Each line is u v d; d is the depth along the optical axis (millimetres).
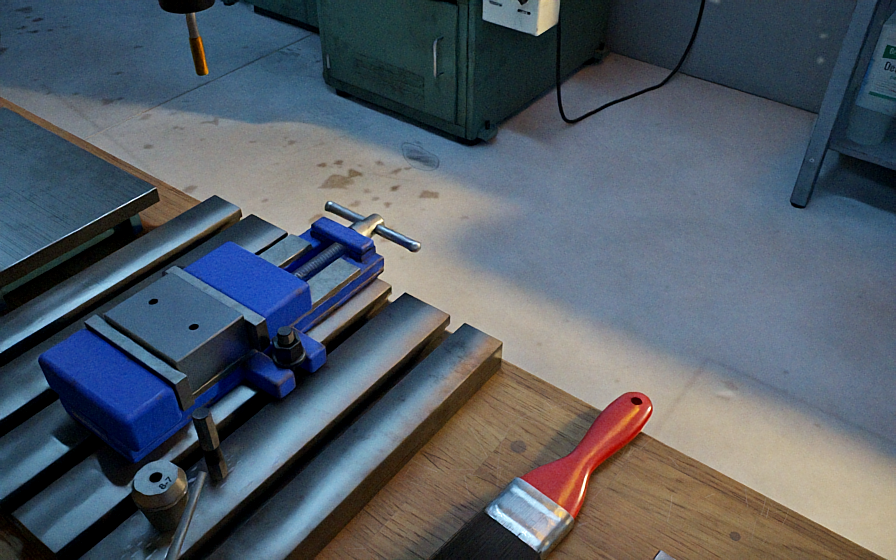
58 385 556
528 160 2498
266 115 2683
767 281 2078
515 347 1883
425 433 596
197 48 499
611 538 547
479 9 2252
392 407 593
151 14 3293
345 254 717
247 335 591
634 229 2237
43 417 581
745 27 2733
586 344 1895
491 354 637
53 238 711
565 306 1993
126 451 541
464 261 2120
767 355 1877
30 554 531
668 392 1785
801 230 2246
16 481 539
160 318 574
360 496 551
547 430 616
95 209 744
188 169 2430
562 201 2334
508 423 621
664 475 587
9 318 658
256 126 2628
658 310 1988
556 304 1998
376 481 562
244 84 2846
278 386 586
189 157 2481
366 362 627
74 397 548
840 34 2566
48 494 532
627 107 2763
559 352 1873
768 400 1773
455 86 2411
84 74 2885
